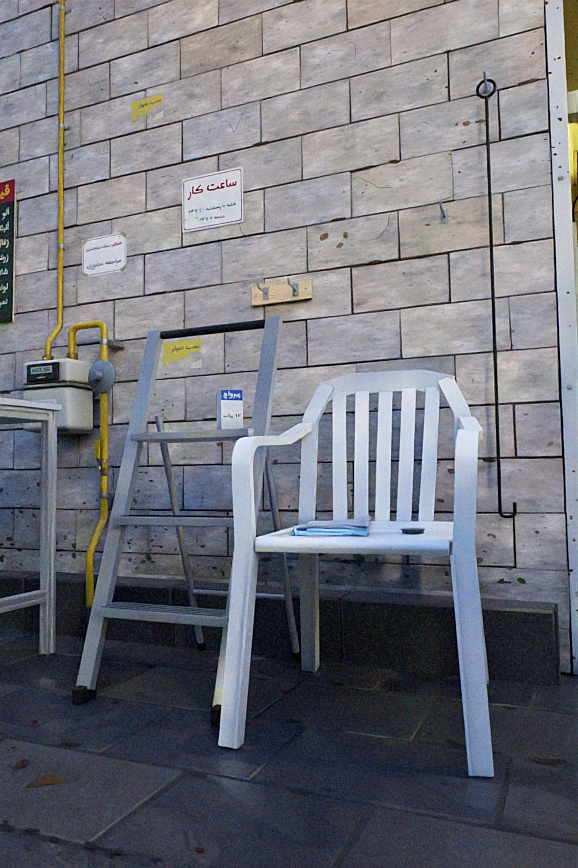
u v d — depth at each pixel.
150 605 1.750
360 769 1.289
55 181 2.701
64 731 1.505
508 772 1.273
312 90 2.268
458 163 2.062
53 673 1.953
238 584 1.447
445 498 2.024
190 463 2.384
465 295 2.031
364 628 1.974
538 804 1.146
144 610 1.693
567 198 1.931
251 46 2.375
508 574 1.940
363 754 1.357
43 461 2.122
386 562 2.084
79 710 1.638
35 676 1.926
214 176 2.401
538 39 1.986
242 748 1.397
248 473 1.475
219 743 1.401
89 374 2.395
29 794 1.210
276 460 2.249
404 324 2.100
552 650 1.773
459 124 2.066
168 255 2.467
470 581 1.307
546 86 1.967
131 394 2.499
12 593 2.520
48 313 2.684
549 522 1.904
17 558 2.677
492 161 2.022
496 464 1.970
